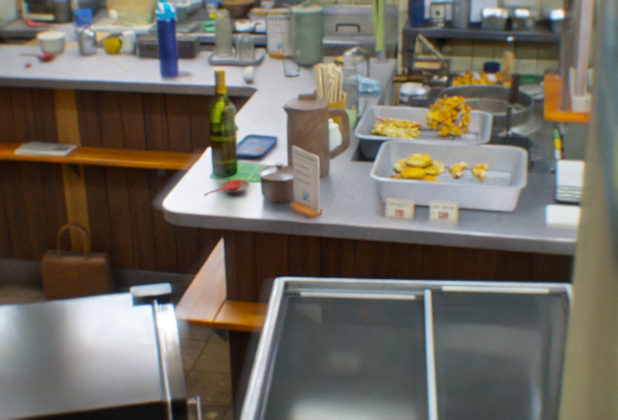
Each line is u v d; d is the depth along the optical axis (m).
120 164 3.898
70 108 3.992
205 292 2.915
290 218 2.590
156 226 4.118
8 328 2.369
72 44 4.434
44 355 2.258
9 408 2.072
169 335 2.329
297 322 2.251
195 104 3.868
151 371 2.190
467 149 2.822
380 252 2.714
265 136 3.120
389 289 2.351
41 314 2.427
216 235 4.074
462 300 2.285
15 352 2.271
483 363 2.046
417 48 4.183
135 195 4.081
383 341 2.170
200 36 5.009
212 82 3.698
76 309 2.446
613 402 0.643
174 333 2.337
